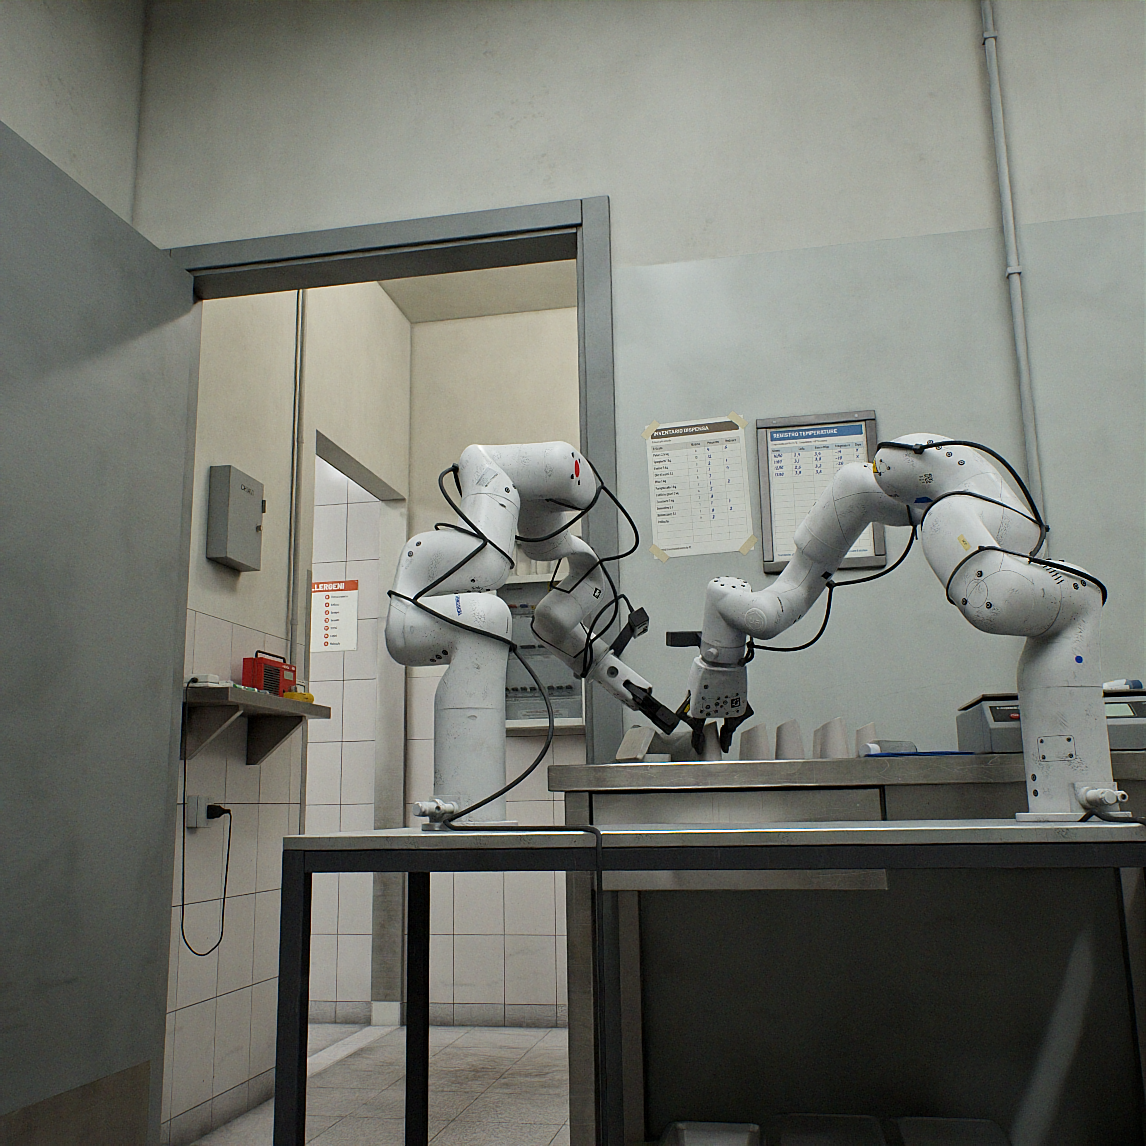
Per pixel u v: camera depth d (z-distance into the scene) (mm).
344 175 2715
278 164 2758
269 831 3352
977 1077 2076
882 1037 2120
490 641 1479
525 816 4415
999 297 2346
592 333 2492
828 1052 2133
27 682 2081
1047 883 2115
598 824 1735
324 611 4744
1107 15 2417
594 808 1740
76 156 2595
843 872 1652
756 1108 2139
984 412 2306
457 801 1430
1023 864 1128
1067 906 2101
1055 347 2303
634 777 1704
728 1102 2151
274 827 3385
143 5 2916
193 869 2923
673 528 2387
